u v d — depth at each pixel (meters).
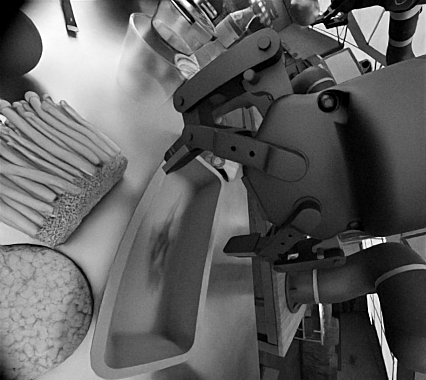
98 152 0.064
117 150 0.076
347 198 0.055
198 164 0.153
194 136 0.063
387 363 1.811
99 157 0.065
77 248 0.063
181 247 0.141
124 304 0.077
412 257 0.186
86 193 0.057
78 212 0.055
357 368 2.206
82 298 0.052
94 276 0.068
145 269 0.102
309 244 0.100
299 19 0.162
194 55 0.241
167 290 0.112
